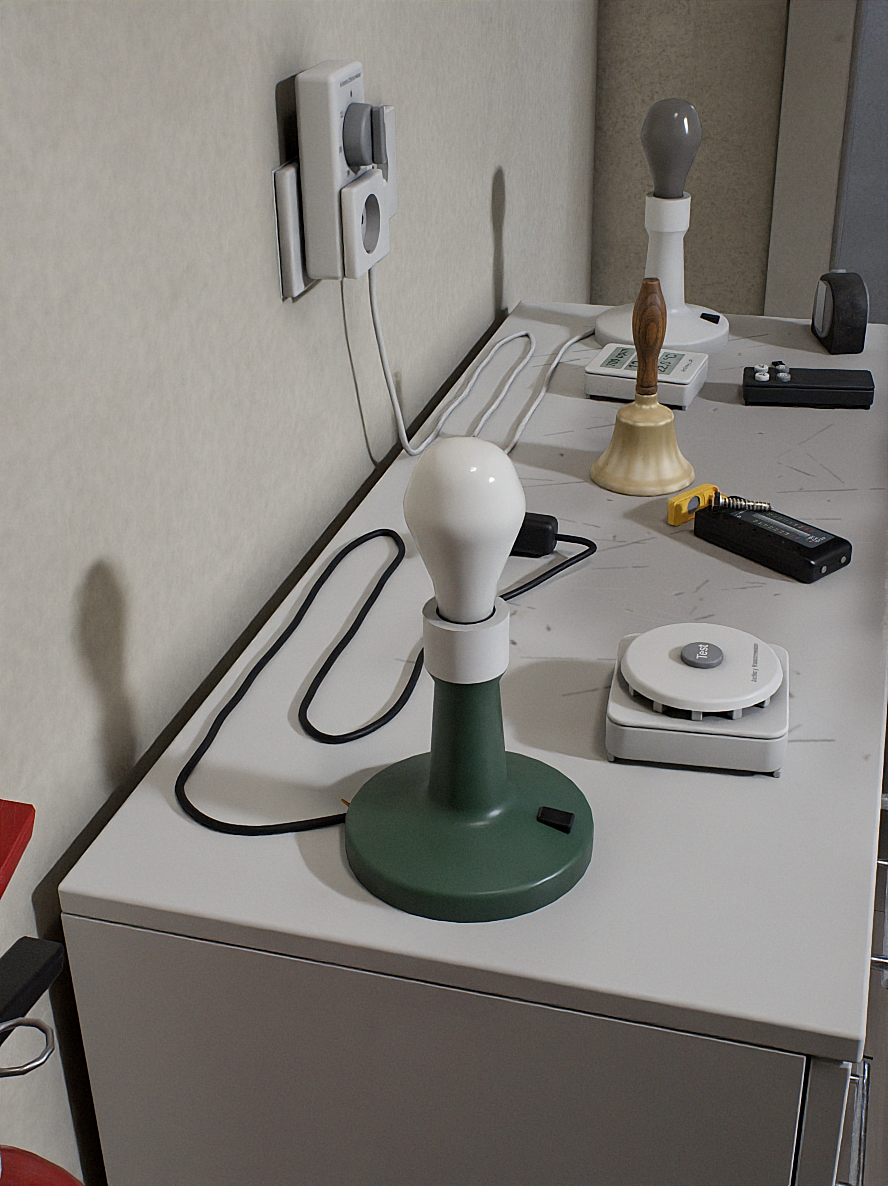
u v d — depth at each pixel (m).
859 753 0.867
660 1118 0.733
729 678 0.855
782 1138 0.717
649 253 1.457
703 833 0.806
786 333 1.504
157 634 0.898
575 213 1.927
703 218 1.996
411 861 0.758
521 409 1.342
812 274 1.973
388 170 1.170
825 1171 0.721
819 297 1.458
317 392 1.109
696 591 1.041
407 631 1.001
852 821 0.812
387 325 1.247
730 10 1.870
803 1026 0.683
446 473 0.685
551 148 1.752
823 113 1.879
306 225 1.004
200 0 0.856
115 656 0.849
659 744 0.848
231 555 0.991
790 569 1.051
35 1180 0.575
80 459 0.786
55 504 0.767
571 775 0.854
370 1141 0.800
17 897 0.776
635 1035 0.713
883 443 1.258
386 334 1.247
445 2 1.297
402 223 1.254
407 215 1.264
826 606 1.018
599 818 0.819
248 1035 0.789
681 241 1.448
